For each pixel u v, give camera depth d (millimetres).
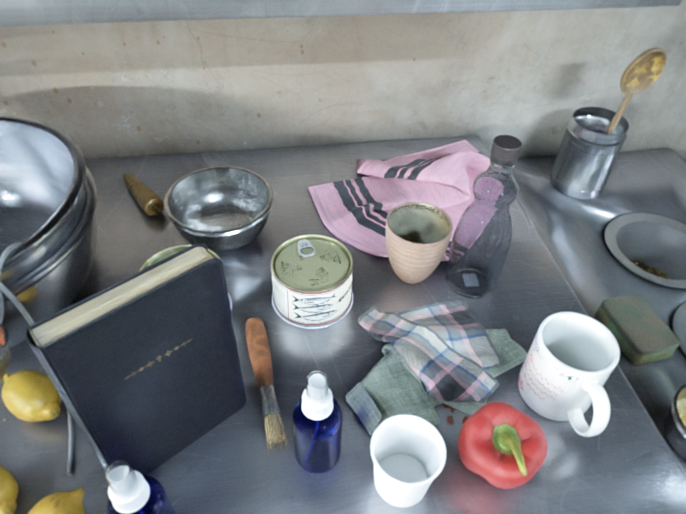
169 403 519
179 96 904
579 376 553
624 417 622
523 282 769
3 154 760
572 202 1000
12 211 777
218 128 955
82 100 883
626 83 860
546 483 565
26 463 564
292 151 984
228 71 888
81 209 654
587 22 926
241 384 588
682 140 1140
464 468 574
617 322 760
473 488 559
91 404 448
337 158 972
